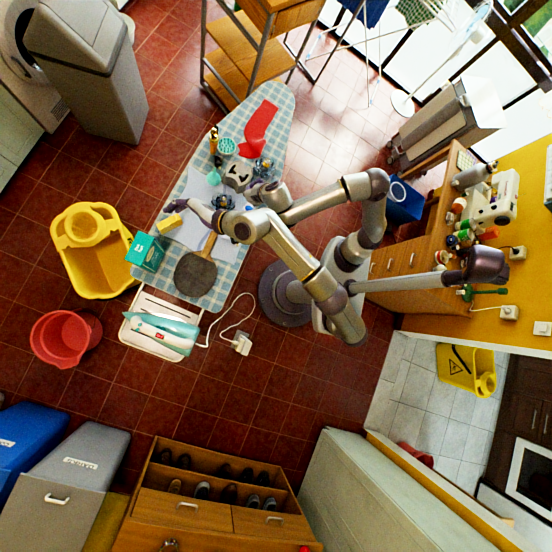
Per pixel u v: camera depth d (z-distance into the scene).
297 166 2.073
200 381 1.674
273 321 1.839
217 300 0.922
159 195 1.689
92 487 0.975
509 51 1.914
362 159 2.317
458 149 1.683
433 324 1.880
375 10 1.724
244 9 1.138
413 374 2.298
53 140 1.484
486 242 1.724
